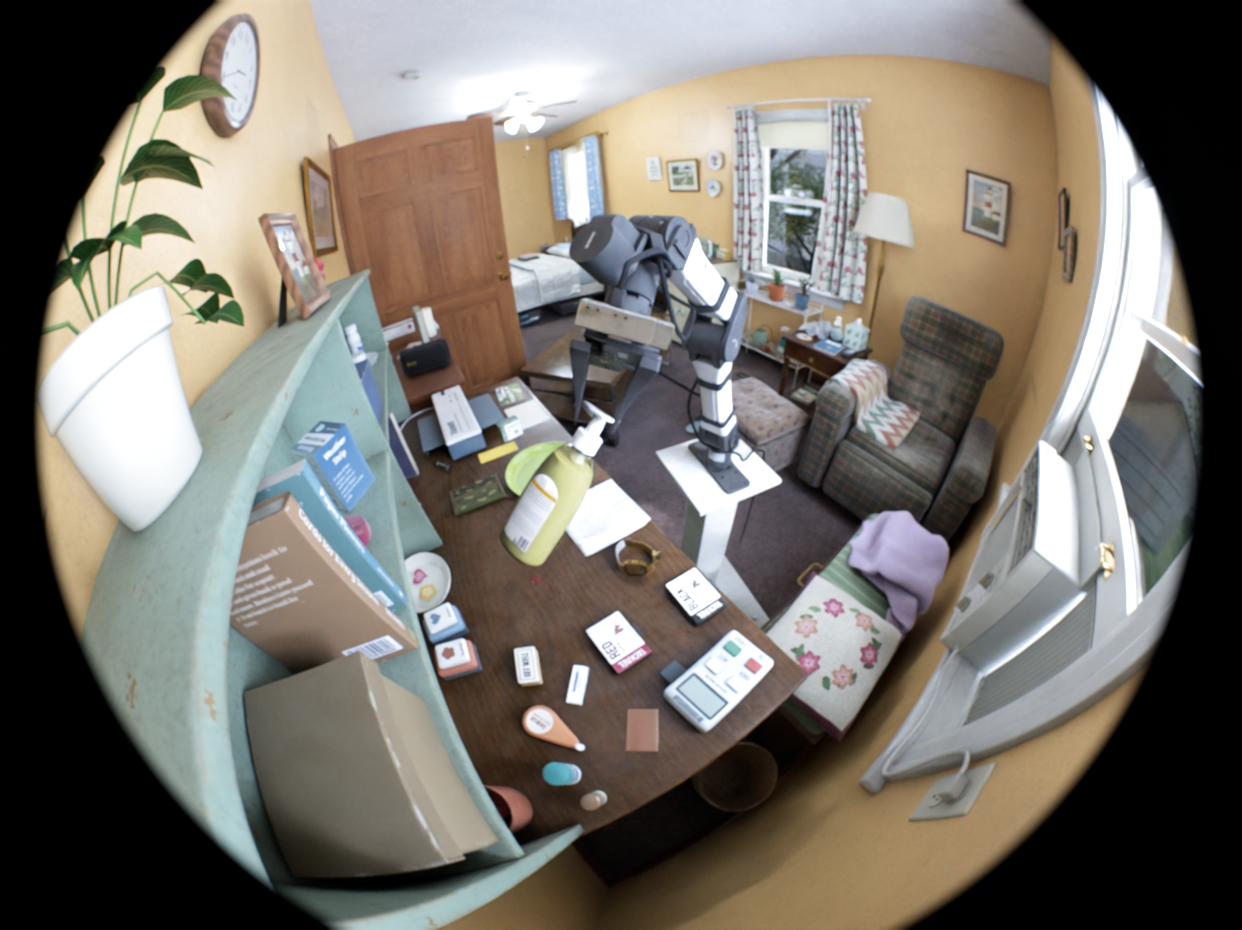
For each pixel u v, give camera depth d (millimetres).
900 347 1948
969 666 348
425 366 1332
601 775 346
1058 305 617
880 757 292
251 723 96
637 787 328
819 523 1577
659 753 373
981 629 333
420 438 1003
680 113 2576
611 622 553
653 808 668
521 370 2117
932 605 861
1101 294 231
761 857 265
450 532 744
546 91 2448
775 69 1632
